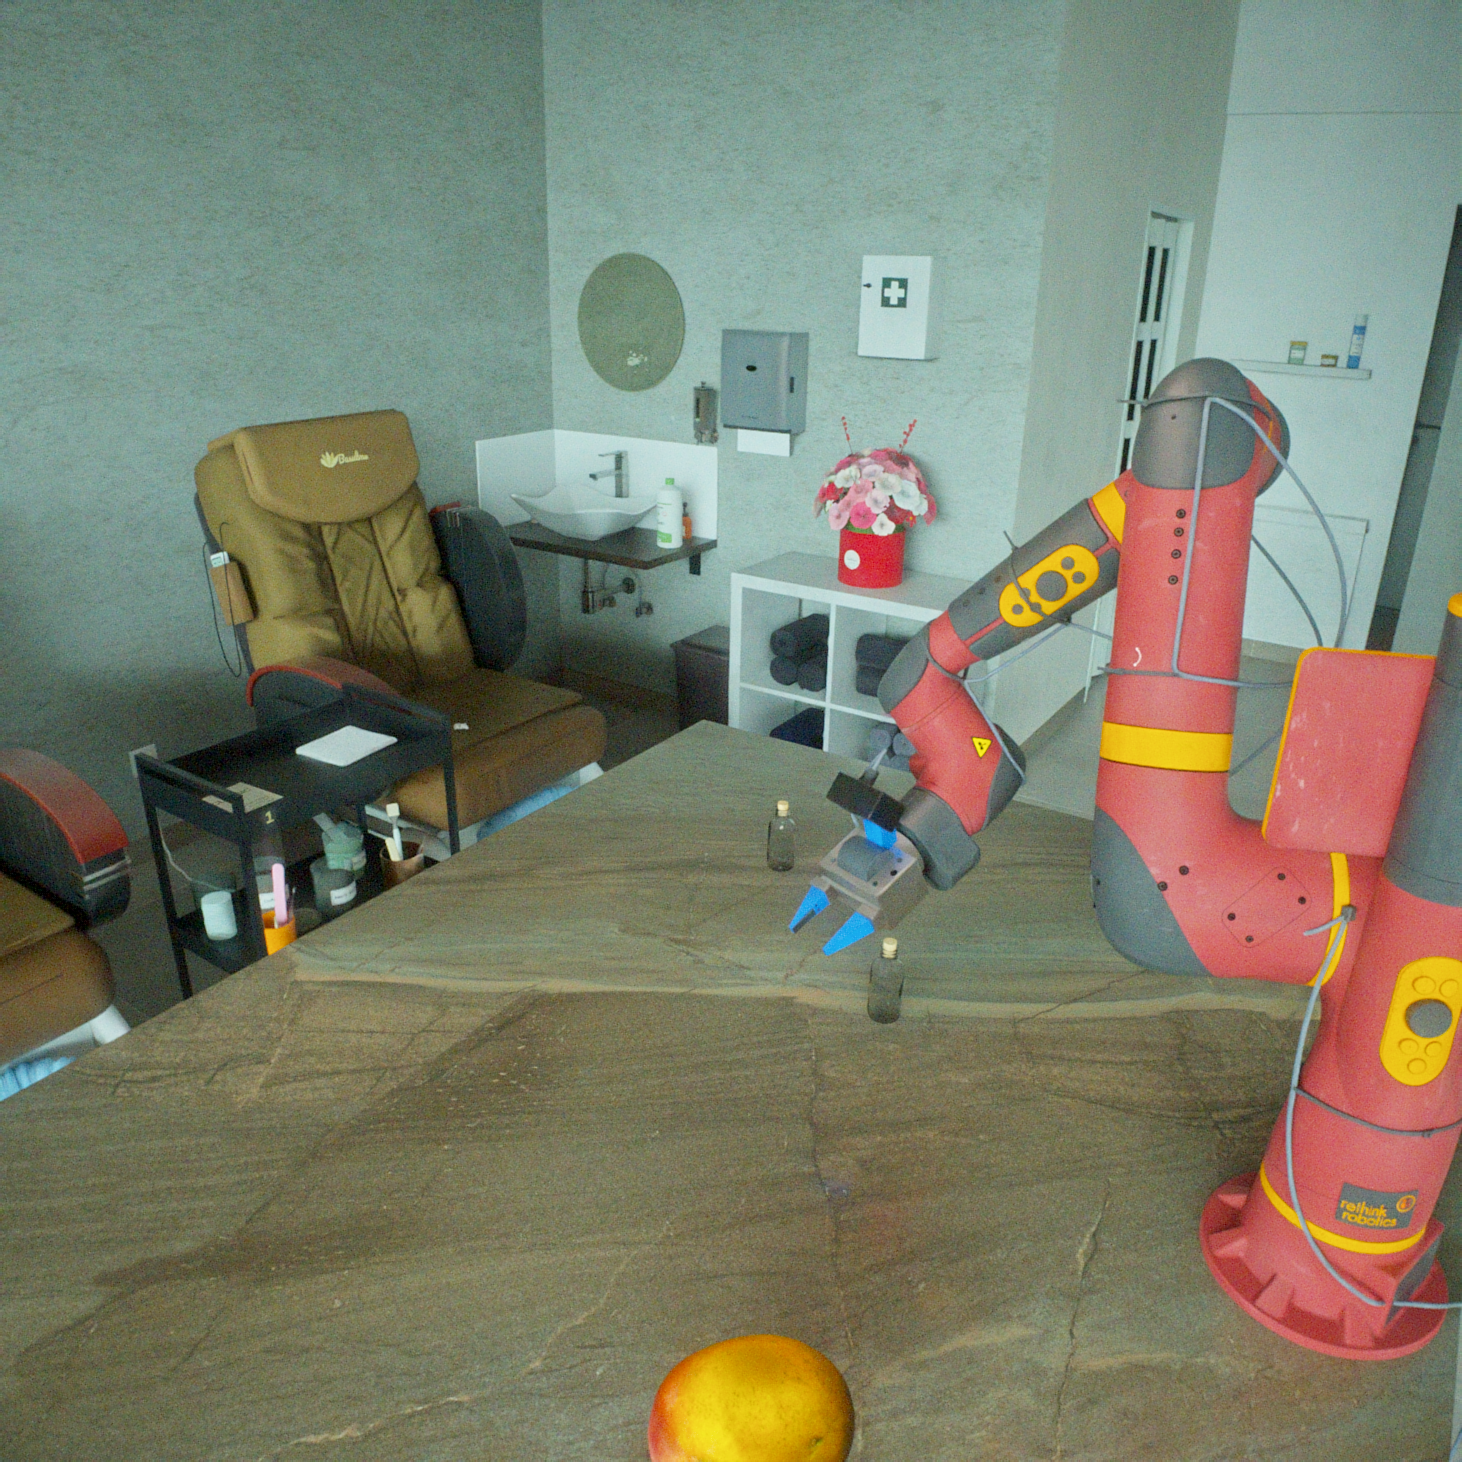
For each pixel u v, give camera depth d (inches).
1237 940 35.30
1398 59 174.68
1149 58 148.78
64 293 112.28
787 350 146.22
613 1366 34.58
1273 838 34.01
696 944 56.99
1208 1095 46.81
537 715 114.57
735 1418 28.46
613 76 153.47
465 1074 47.34
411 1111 45.13
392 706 99.16
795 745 81.04
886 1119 45.34
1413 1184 34.06
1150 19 145.81
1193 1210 40.85
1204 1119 45.43
